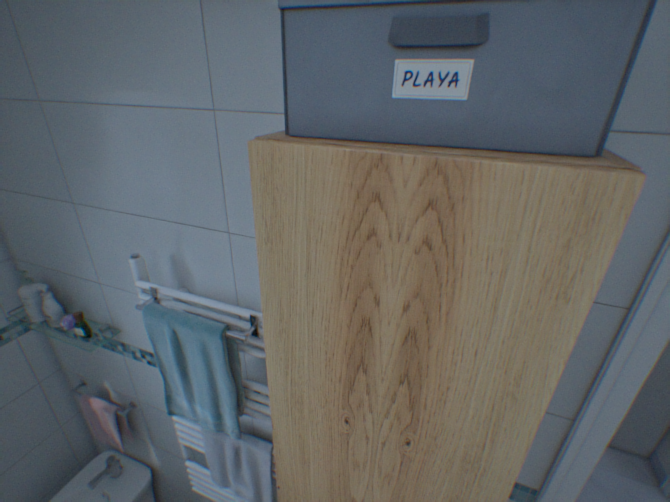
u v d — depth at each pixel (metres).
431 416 0.480
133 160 0.937
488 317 0.387
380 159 0.359
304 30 0.372
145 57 0.791
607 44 0.296
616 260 0.608
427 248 0.380
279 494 0.728
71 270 1.281
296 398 0.574
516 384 0.409
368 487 0.602
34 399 1.592
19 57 0.936
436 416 0.476
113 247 1.129
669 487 2.029
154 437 1.612
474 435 0.465
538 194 0.318
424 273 0.394
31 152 1.084
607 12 0.288
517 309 0.371
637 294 0.613
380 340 0.458
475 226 0.351
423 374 0.454
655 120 0.513
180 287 1.086
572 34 0.301
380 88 0.370
